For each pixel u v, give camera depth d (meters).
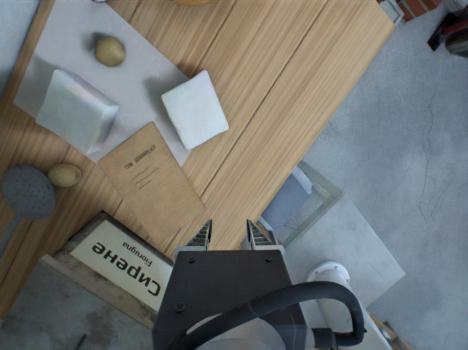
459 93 1.324
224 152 0.462
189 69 0.419
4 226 0.475
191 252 0.183
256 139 0.459
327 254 0.565
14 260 0.496
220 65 0.420
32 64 0.400
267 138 0.460
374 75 1.271
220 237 0.511
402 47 1.242
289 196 1.080
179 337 0.103
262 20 0.405
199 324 0.116
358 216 0.543
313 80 0.436
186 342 0.100
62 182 0.413
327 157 1.377
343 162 1.391
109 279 0.373
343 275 0.572
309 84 0.438
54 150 0.442
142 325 0.354
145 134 0.437
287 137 0.462
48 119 0.378
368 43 0.425
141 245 0.482
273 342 0.112
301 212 1.461
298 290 0.097
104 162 0.447
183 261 0.173
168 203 0.476
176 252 0.195
